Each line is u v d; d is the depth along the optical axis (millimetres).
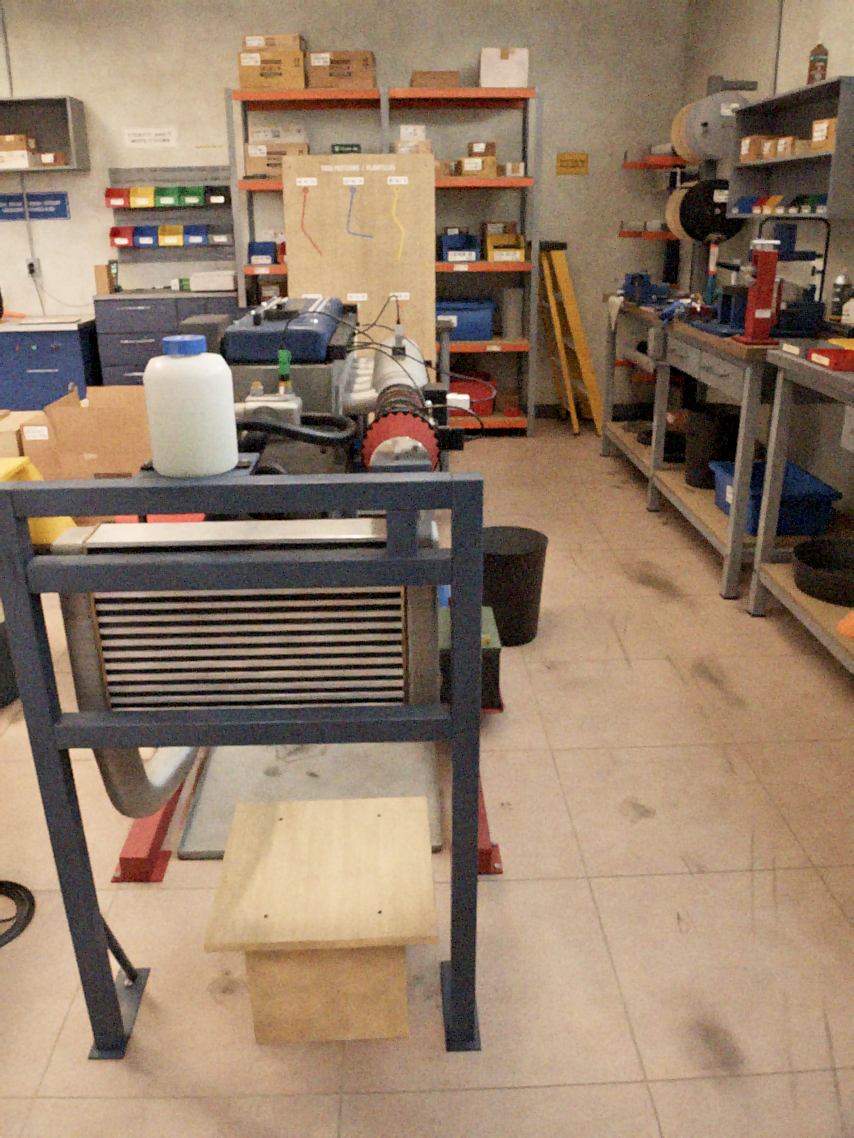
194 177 5494
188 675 1283
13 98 5044
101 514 1141
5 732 2432
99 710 1296
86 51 5237
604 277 5816
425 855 1547
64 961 1667
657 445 4089
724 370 3183
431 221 3290
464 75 5360
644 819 2061
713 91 4283
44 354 5279
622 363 5822
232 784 2201
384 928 1386
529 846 1978
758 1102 1379
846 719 2455
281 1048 1489
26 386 5343
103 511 1139
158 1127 1351
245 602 1245
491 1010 1561
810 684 2643
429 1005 1573
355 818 1645
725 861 1919
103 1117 1365
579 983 1615
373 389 1651
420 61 5324
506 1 5220
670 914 1774
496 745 2361
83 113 5319
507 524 4048
